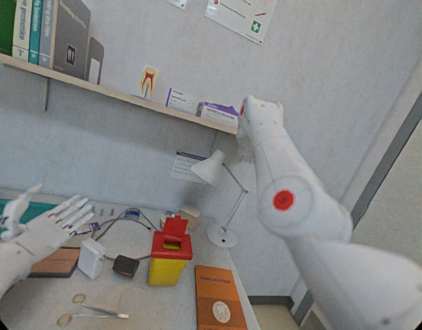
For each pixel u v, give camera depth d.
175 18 0.702
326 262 0.150
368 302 0.121
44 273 0.465
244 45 0.791
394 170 1.006
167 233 0.551
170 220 0.549
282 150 0.274
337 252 0.149
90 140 0.764
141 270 0.567
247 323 0.513
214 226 0.907
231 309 0.521
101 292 0.473
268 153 0.288
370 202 1.073
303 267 0.169
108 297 0.466
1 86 0.645
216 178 0.620
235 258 1.178
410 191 0.927
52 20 0.452
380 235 0.996
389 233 0.963
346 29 0.878
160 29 0.702
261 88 0.869
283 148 0.278
